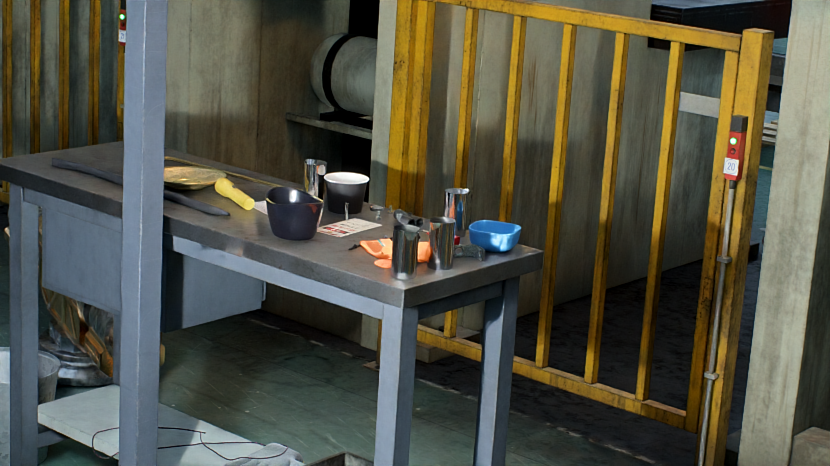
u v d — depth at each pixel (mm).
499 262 3282
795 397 4336
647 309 4493
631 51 5942
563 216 5833
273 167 6118
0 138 6854
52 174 3768
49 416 4020
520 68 4668
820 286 4301
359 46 5913
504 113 5439
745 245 4284
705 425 4383
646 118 6115
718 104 4288
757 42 4131
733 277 4282
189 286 3710
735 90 4209
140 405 3471
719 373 4355
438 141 5205
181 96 5745
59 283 3912
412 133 4944
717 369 4357
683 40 4282
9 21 6206
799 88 4191
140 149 3328
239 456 3853
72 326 4757
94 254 3806
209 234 3397
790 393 4344
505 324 3392
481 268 3236
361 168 6496
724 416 4400
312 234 3350
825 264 4296
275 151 6108
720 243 4292
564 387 4716
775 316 4338
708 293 4339
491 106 5376
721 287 4286
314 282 3273
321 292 3265
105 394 4186
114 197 3597
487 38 5284
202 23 5698
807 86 4175
